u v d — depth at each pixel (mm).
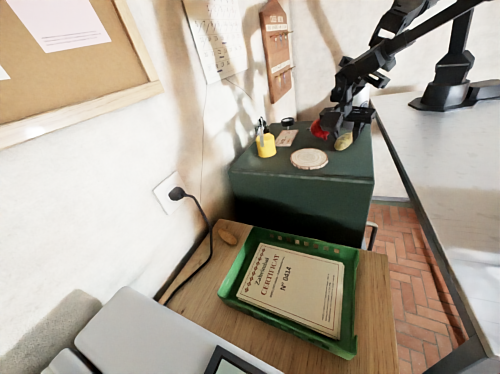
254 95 856
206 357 209
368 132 672
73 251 326
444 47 989
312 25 1150
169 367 209
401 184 1502
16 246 268
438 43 989
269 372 191
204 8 530
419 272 1123
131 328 250
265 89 952
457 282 287
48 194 292
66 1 279
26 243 276
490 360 231
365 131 682
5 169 253
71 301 330
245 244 508
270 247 519
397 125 718
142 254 441
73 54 292
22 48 248
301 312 381
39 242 288
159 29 426
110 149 361
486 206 373
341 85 492
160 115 449
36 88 262
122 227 395
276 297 413
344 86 488
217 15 579
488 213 361
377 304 378
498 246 311
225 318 412
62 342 325
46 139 284
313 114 1459
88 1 301
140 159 416
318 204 573
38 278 291
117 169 376
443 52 1000
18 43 244
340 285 407
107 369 220
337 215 568
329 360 327
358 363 317
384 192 1600
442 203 399
